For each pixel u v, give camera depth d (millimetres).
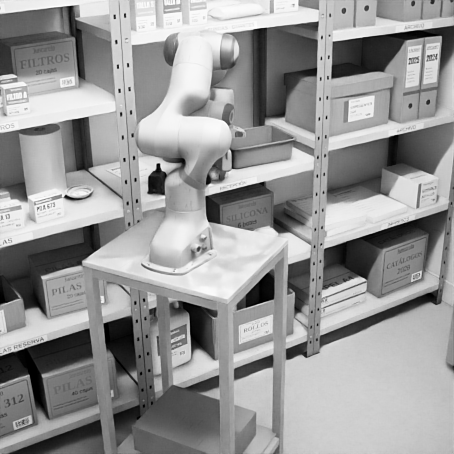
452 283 3572
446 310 3558
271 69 3116
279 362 2339
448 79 3288
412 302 3630
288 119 3077
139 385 2772
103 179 2697
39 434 2609
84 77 2668
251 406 2933
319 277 3085
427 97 3100
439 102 3368
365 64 3156
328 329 3237
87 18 2550
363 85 2909
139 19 2289
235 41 2130
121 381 2890
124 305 2636
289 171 2797
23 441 2581
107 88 2749
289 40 3112
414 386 3031
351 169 3574
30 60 2343
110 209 2454
